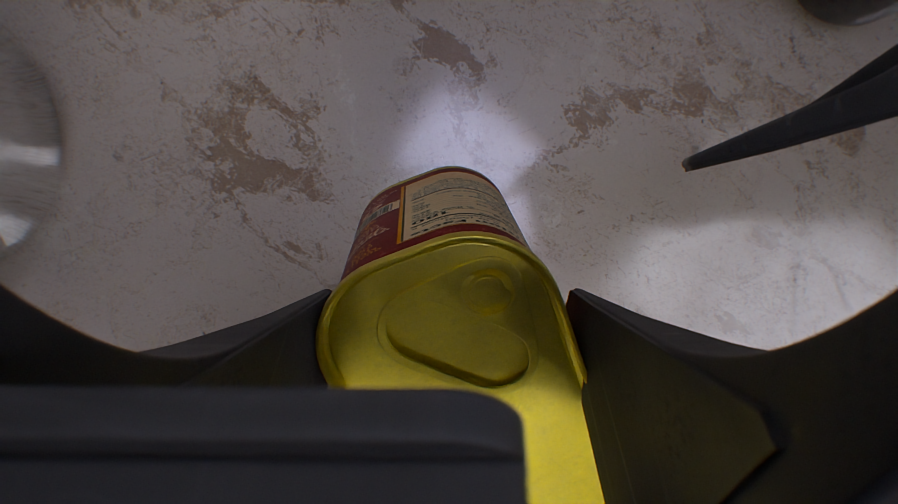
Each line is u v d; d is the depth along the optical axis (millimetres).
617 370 111
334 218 303
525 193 305
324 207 302
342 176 301
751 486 67
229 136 297
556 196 306
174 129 295
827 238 314
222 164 298
